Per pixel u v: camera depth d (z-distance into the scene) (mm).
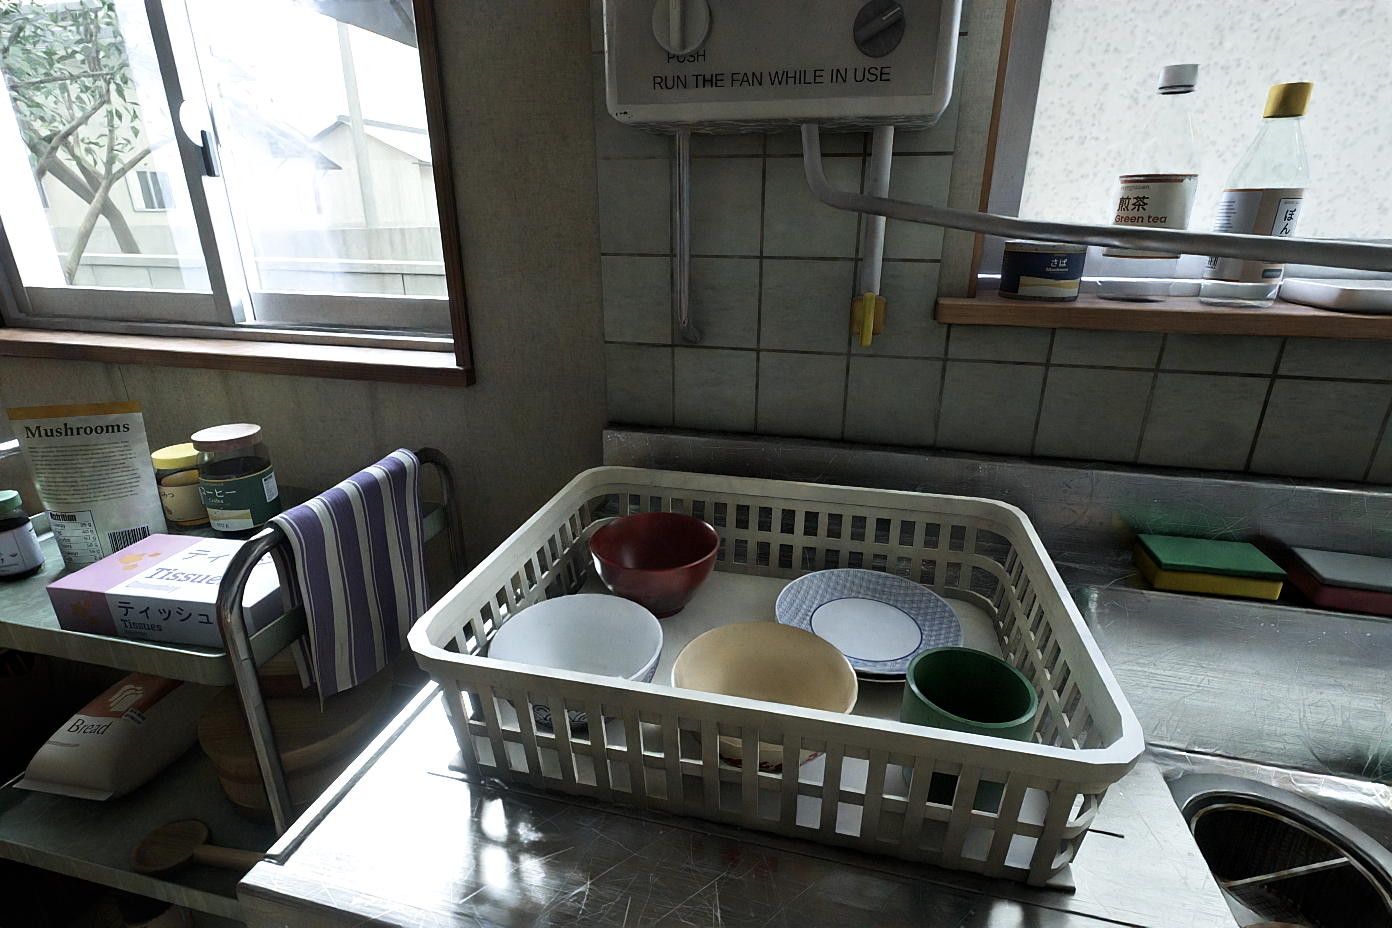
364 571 691
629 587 545
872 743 333
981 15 607
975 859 356
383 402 901
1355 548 647
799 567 643
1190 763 656
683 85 555
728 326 749
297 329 1005
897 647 526
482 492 910
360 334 977
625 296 766
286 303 1027
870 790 350
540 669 369
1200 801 624
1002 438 718
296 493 924
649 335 774
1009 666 395
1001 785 362
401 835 384
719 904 346
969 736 323
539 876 361
